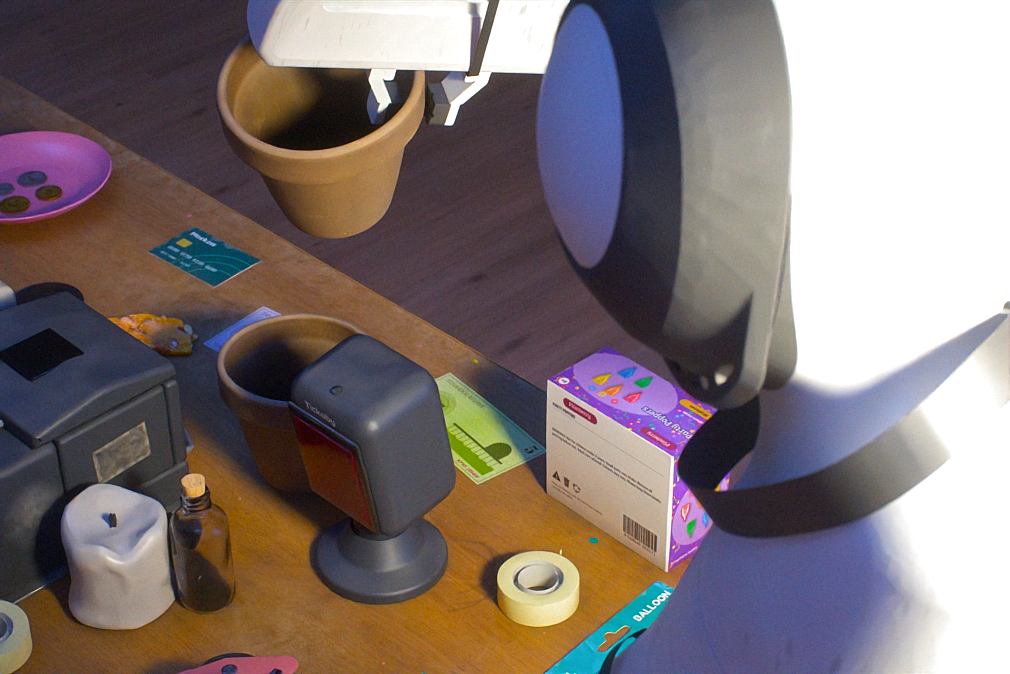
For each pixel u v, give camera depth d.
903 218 0.489
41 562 1.369
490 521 1.430
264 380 1.473
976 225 0.494
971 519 0.499
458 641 1.329
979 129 0.487
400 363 1.302
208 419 1.532
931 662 0.518
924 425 0.498
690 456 0.595
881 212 0.488
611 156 0.490
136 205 1.794
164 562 1.328
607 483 1.392
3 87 1.987
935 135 0.485
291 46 1.028
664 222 0.485
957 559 0.499
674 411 1.368
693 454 0.597
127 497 1.344
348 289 1.678
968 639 0.510
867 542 0.508
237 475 1.475
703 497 0.555
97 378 1.358
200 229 1.757
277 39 1.019
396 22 1.036
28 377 1.366
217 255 1.722
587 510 1.425
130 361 1.383
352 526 1.427
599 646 1.322
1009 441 0.505
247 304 1.661
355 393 1.285
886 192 0.486
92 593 1.319
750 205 0.480
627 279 0.502
